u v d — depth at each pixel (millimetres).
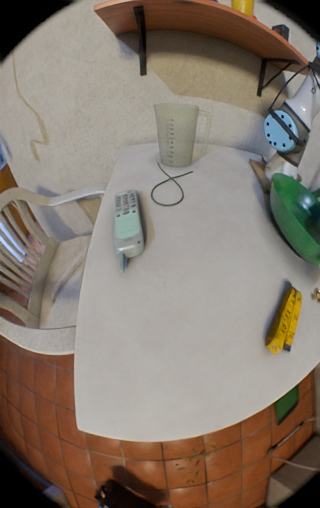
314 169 539
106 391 125
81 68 213
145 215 265
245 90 328
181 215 266
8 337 189
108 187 320
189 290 194
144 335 163
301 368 121
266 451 331
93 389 123
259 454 335
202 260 218
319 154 445
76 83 252
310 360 122
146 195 297
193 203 285
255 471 253
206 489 246
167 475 338
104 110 375
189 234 243
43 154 410
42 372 584
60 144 414
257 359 142
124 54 222
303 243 172
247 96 347
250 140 503
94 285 194
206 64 271
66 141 416
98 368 138
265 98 331
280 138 198
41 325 409
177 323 172
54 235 800
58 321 438
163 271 208
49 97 240
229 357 148
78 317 168
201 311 179
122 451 419
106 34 137
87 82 267
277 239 245
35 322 389
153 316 176
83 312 172
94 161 528
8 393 356
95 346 152
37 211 622
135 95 357
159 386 133
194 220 260
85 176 570
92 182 604
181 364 147
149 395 127
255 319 170
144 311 179
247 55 203
